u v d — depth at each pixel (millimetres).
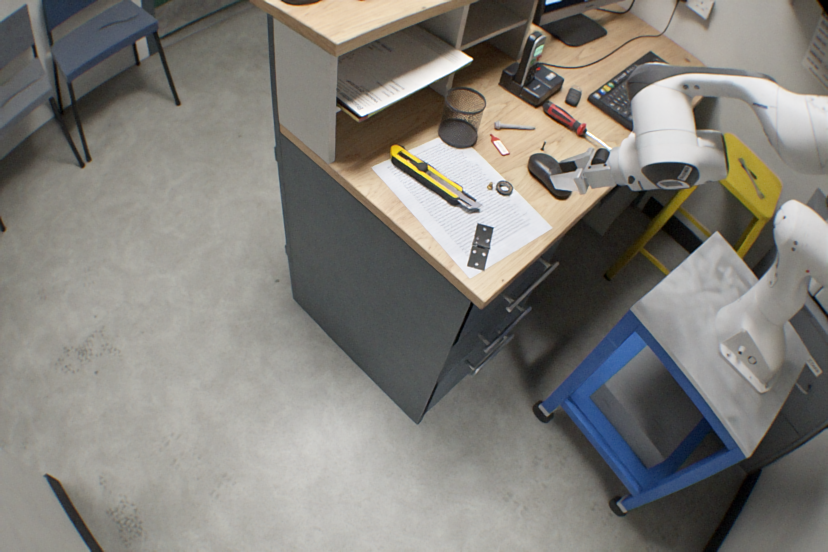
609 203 1901
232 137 2066
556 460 1557
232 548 1316
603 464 1563
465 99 1181
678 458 1364
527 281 1260
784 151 531
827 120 448
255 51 2378
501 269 953
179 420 1481
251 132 2090
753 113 1464
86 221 1788
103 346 1558
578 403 1423
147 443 1428
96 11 1835
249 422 1511
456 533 1418
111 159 1952
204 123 2094
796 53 1139
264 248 1817
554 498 1495
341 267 1283
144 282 1694
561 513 1473
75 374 1492
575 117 1202
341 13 829
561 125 1179
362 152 1058
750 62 1345
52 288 1629
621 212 2004
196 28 2458
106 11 1795
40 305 1589
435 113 1143
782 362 955
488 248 966
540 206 1041
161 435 1449
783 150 532
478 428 1586
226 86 2226
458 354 1238
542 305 1831
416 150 1076
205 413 1505
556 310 1827
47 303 1597
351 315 1424
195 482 1396
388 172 1037
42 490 1106
